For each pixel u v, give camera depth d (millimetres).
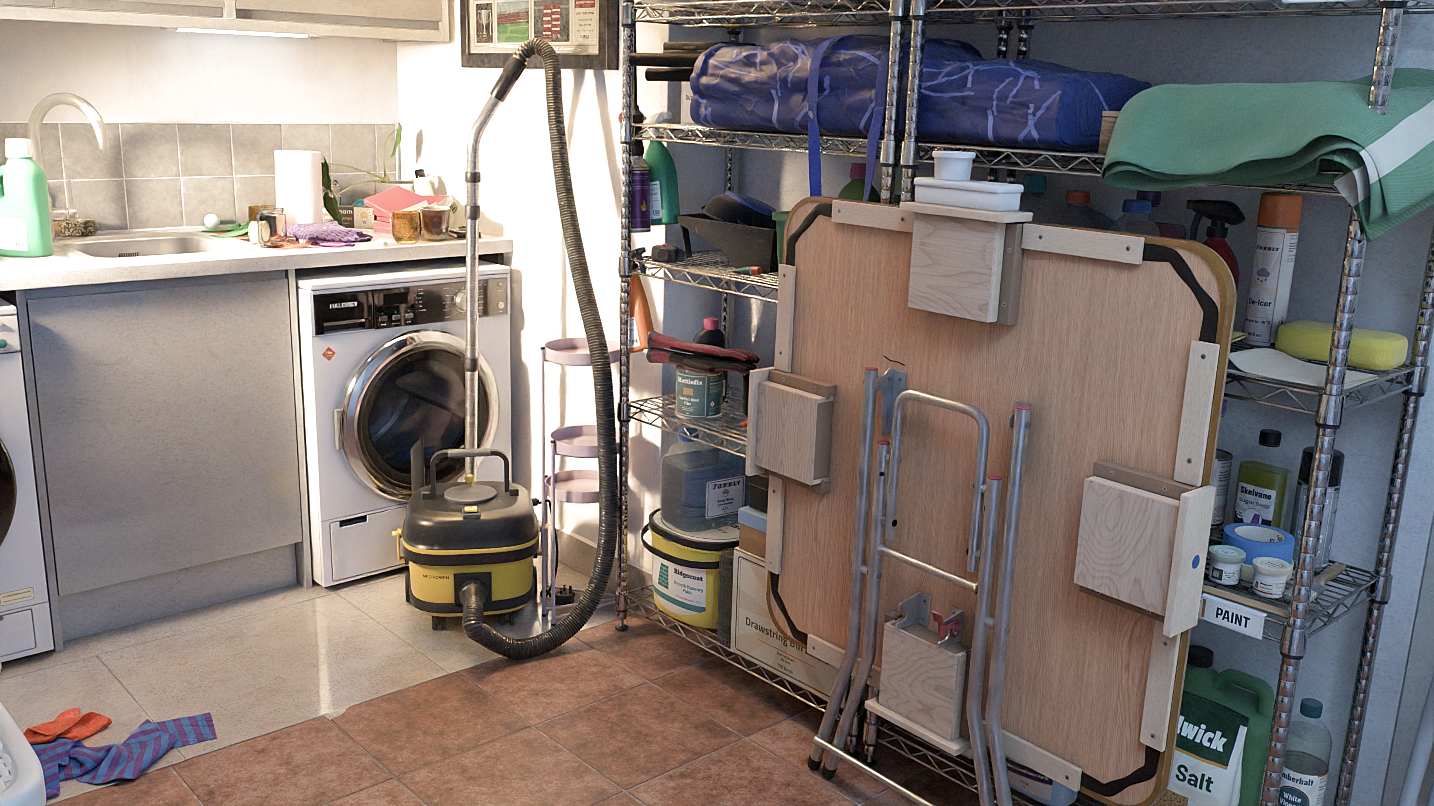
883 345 2278
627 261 2891
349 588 3338
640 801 2389
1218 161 1774
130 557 2995
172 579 3127
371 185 3891
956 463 2180
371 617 3163
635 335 2941
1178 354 1824
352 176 3843
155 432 2975
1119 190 2349
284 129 3671
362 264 3438
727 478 2913
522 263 3500
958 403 2094
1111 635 1977
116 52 3331
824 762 2543
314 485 3243
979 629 2115
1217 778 2012
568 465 3471
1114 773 2006
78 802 2327
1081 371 1957
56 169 3284
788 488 2533
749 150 3088
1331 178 1693
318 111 3737
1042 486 2044
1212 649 2340
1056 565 2042
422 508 3036
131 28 3344
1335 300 2081
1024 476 2069
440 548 2977
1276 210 1995
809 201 2375
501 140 3491
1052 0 2230
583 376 3354
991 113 2100
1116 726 1992
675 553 2912
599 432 2963
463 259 3590
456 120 3658
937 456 2212
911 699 2267
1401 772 2113
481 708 2721
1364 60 1994
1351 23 2001
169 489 3025
